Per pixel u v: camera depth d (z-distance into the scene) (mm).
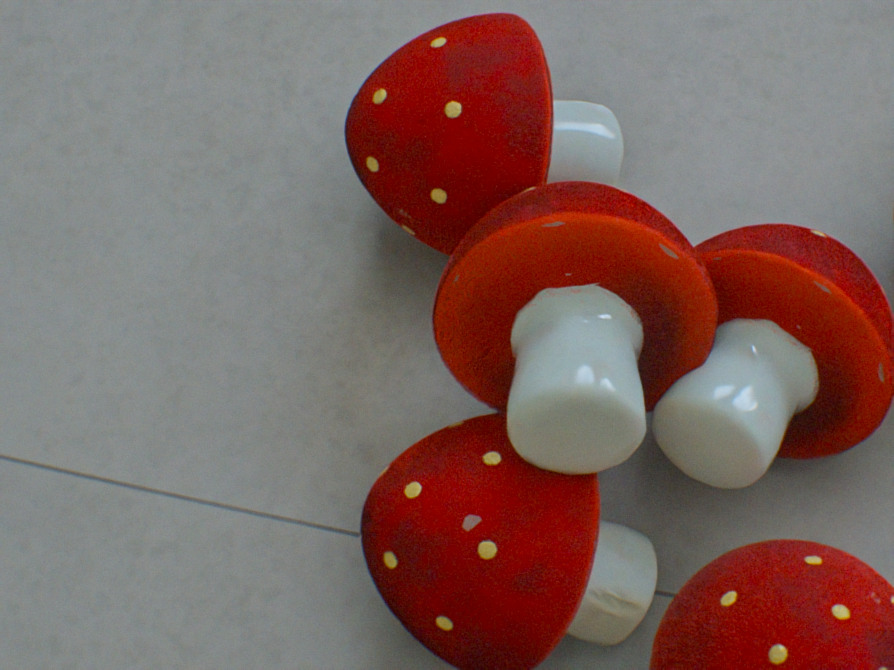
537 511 546
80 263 667
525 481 550
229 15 709
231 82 697
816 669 511
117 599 619
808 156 692
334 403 649
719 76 704
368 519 558
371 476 640
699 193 685
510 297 557
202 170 683
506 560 539
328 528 632
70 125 689
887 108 701
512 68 598
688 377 580
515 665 555
